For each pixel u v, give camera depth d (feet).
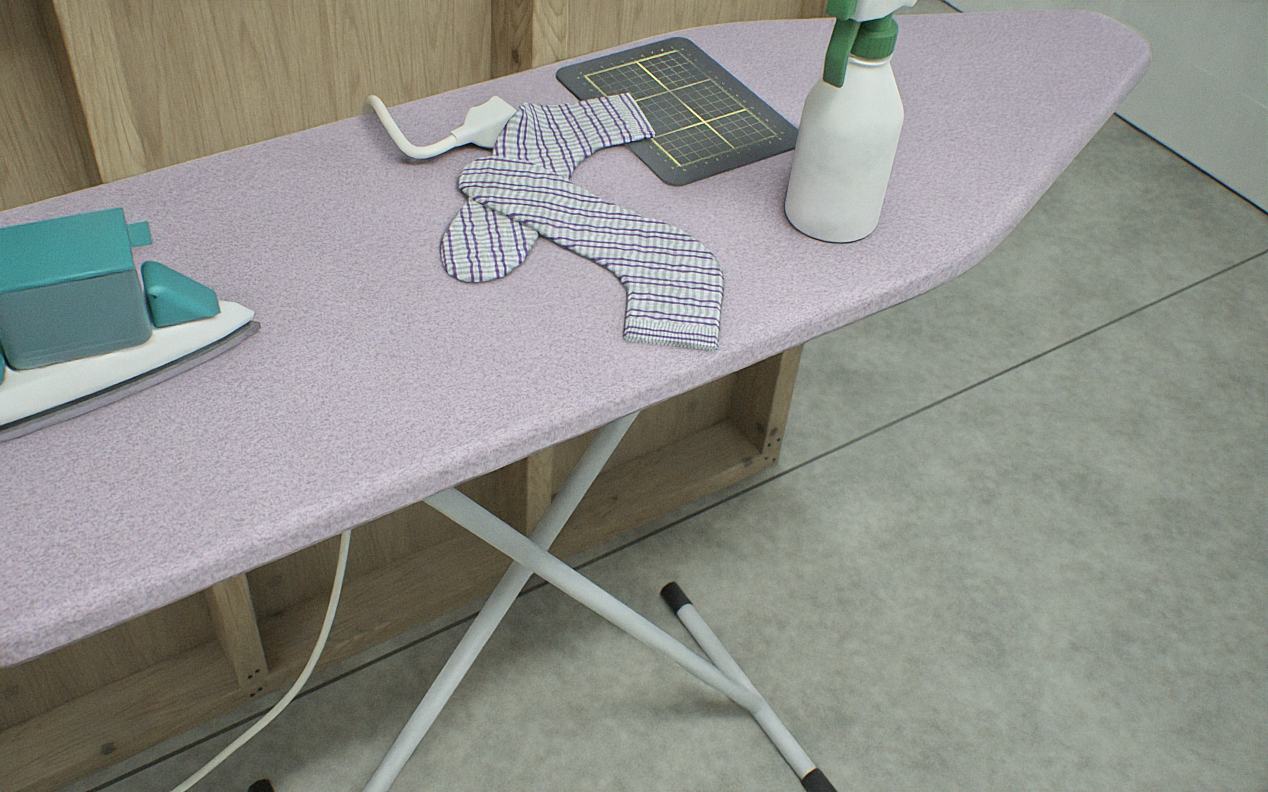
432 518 5.581
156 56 3.556
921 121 3.305
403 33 3.940
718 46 3.524
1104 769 5.221
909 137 3.248
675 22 4.514
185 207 2.881
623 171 3.073
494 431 2.439
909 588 5.829
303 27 3.743
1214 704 5.472
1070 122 3.340
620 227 2.888
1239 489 6.382
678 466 6.121
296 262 2.764
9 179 3.552
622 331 2.661
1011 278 7.495
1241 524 6.216
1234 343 7.183
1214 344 7.168
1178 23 8.167
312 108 3.934
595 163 3.091
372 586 5.524
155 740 5.040
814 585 5.812
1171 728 5.376
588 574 5.788
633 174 3.067
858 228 2.886
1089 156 8.469
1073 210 8.019
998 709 5.397
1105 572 5.957
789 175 3.099
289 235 2.829
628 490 5.995
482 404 2.487
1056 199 8.095
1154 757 5.273
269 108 3.853
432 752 5.113
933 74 3.478
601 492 5.978
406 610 5.445
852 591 5.799
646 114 3.244
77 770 4.896
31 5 3.286
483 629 4.087
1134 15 8.431
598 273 2.793
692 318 2.678
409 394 2.496
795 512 6.117
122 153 3.367
